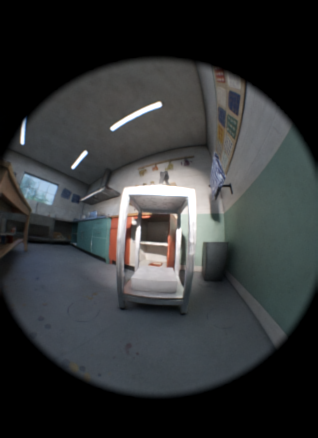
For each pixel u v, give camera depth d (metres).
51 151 1.030
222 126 0.528
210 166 1.468
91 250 1.645
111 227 1.525
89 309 0.369
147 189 0.560
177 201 0.742
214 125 0.716
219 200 1.358
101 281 0.808
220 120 0.488
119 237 0.530
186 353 0.157
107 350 0.139
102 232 1.532
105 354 0.115
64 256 1.221
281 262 0.188
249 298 0.368
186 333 0.285
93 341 0.159
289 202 0.146
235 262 0.796
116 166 2.521
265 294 0.232
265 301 0.206
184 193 0.548
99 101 0.462
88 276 0.832
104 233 1.503
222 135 0.635
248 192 0.536
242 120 0.222
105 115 0.808
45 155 1.010
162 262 1.544
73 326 0.186
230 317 0.316
